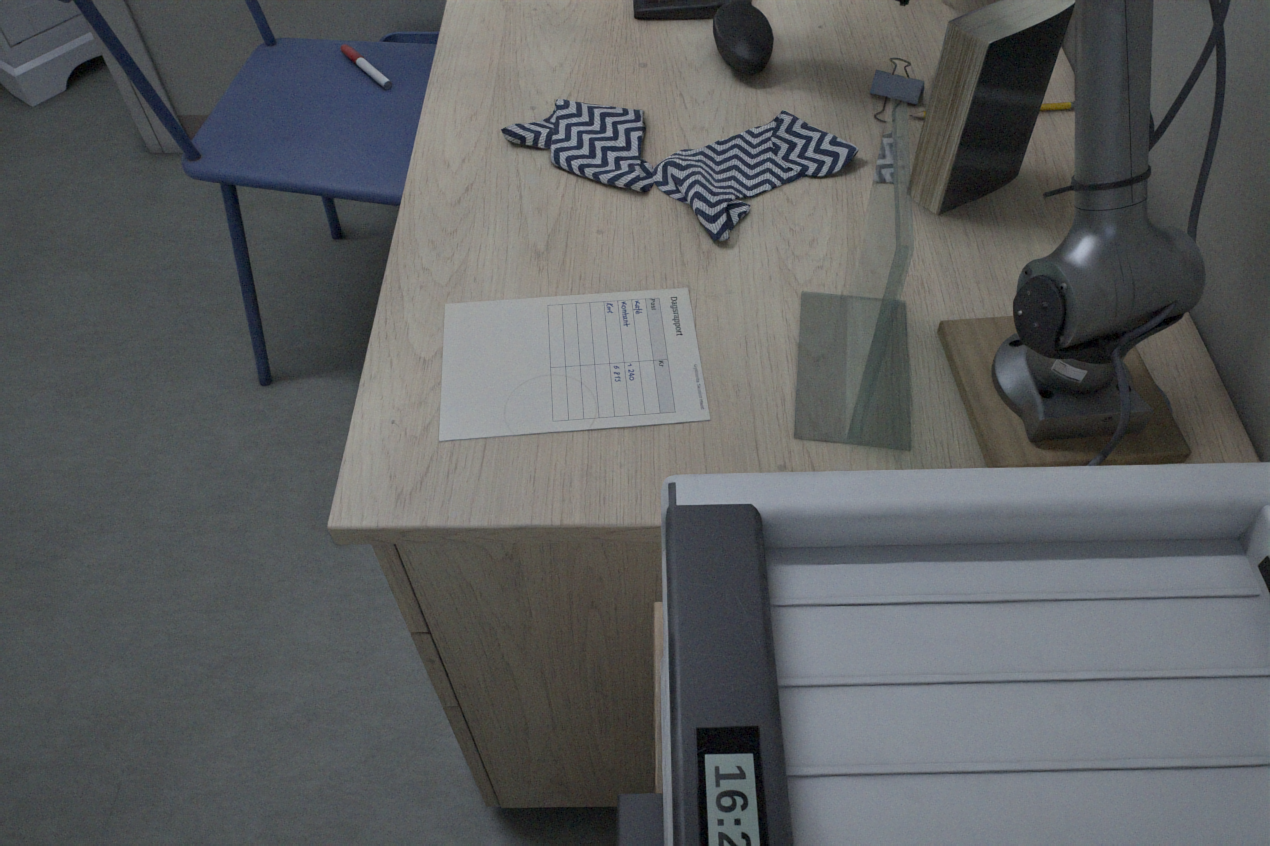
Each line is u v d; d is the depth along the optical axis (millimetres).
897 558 500
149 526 1552
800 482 493
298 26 1915
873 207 923
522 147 974
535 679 942
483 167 954
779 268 871
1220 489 489
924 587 490
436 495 720
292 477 1612
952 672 462
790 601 483
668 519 482
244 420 1684
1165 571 494
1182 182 859
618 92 1034
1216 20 680
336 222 1930
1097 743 441
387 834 1270
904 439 755
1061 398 729
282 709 1371
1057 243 895
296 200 2040
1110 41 607
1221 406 779
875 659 467
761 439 754
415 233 895
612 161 949
